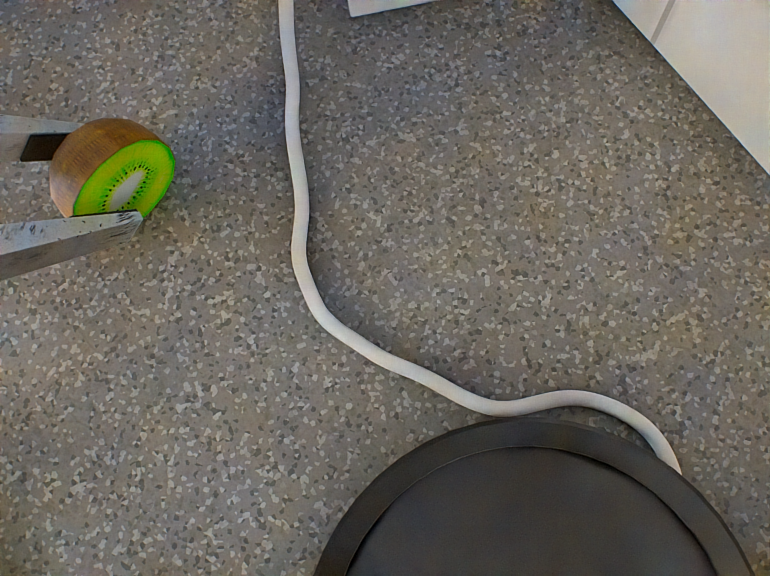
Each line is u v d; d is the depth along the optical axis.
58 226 0.311
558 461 0.314
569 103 0.376
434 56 0.386
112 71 0.392
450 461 0.315
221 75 0.389
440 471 0.316
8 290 0.361
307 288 0.348
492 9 0.393
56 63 0.395
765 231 0.354
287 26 0.357
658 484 0.307
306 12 0.397
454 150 0.371
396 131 0.376
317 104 0.382
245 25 0.396
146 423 0.341
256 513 0.328
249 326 0.351
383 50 0.389
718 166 0.364
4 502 0.334
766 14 0.303
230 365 0.347
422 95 0.381
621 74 0.379
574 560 0.303
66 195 0.321
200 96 0.386
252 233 0.364
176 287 0.358
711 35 0.339
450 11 0.393
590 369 0.339
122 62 0.393
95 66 0.393
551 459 0.314
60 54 0.396
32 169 0.378
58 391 0.347
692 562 0.300
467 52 0.386
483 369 0.341
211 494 0.331
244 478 0.332
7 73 0.395
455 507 0.310
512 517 0.308
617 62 0.381
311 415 0.339
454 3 0.395
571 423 0.311
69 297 0.359
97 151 0.318
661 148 0.367
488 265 0.355
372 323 0.349
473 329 0.347
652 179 0.363
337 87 0.384
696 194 0.360
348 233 0.362
